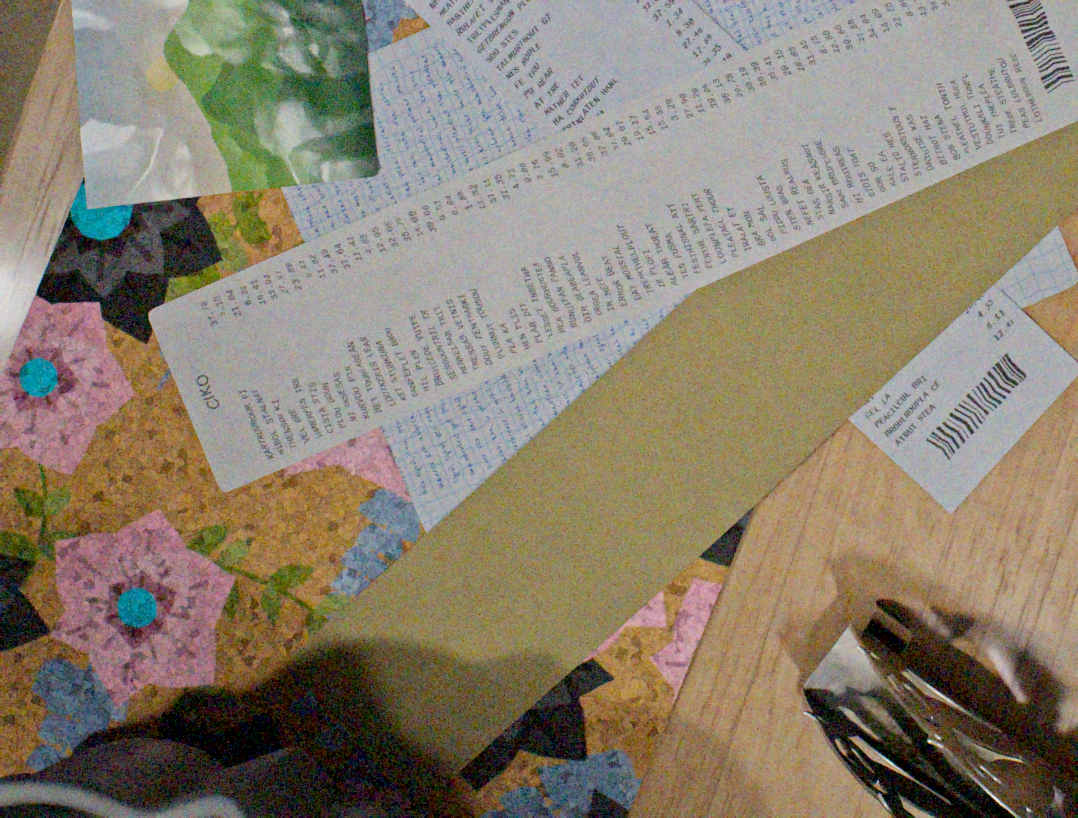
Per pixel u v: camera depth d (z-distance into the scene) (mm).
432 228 451
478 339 450
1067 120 455
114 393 450
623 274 450
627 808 445
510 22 453
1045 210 454
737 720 449
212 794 352
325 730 446
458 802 445
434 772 445
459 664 446
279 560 448
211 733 446
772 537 451
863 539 451
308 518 448
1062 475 452
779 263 450
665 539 448
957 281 452
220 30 454
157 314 450
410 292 450
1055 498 452
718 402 449
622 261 450
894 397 452
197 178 452
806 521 451
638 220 451
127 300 451
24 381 450
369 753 445
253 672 446
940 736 388
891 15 454
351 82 452
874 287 451
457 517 447
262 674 446
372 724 445
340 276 450
